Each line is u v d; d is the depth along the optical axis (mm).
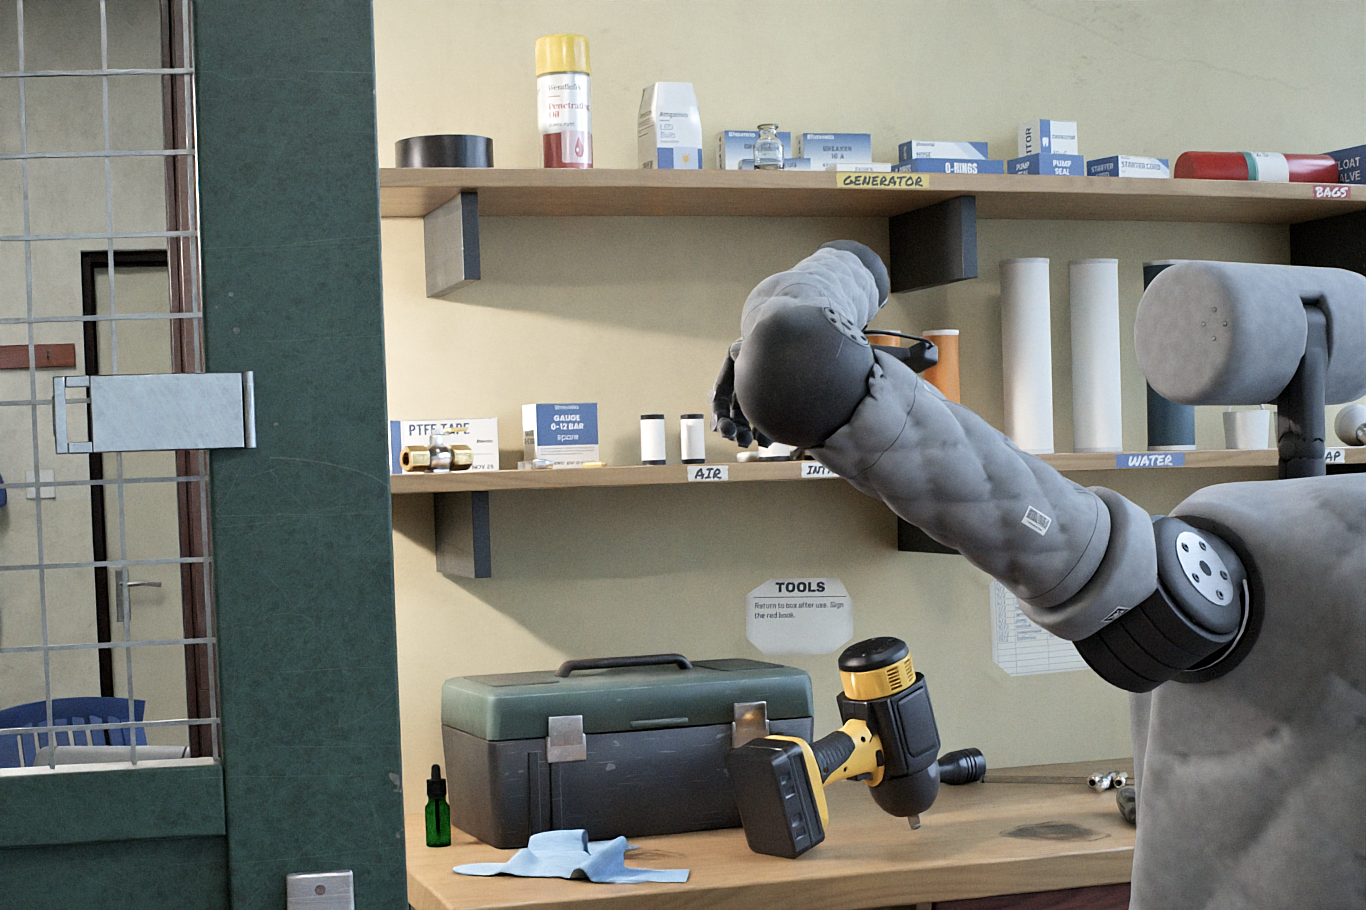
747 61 2662
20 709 4915
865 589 2755
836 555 2741
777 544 2719
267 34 1248
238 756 1278
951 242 2548
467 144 2380
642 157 2513
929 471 1373
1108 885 2240
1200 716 1534
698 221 2660
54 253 6208
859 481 1391
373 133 1264
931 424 1364
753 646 2719
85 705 5039
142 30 6224
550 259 2614
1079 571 1411
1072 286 2660
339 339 1270
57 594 6283
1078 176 2510
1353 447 2638
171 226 2621
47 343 6222
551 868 2178
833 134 2615
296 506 1273
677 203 2522
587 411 2555
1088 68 2787
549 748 2329
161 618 6478
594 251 2628
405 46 2548
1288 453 1650
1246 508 1512
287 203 1258
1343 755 1451
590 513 2651
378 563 1285
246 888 1284
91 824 1264
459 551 2464
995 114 2756
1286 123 2873
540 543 2637
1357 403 2934
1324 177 2751
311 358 1268
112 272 1260
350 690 1288
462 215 2359
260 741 1279
